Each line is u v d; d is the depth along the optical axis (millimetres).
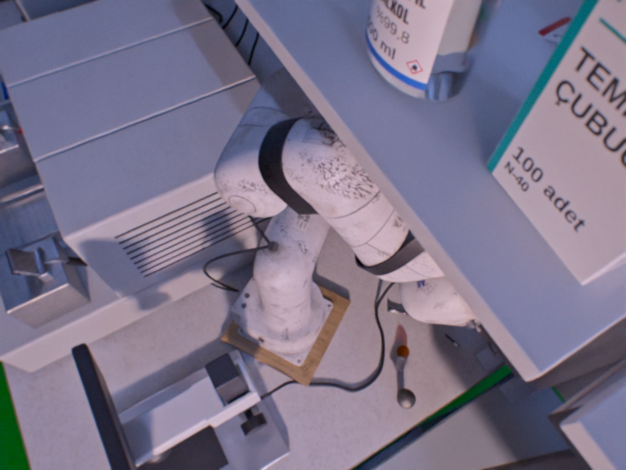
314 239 613
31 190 813
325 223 633
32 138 629
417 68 290
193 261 763
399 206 288
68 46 716
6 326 717
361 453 748
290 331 750
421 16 261
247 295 777
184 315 847
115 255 638
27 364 747
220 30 745
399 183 286
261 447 728
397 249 421
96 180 600
